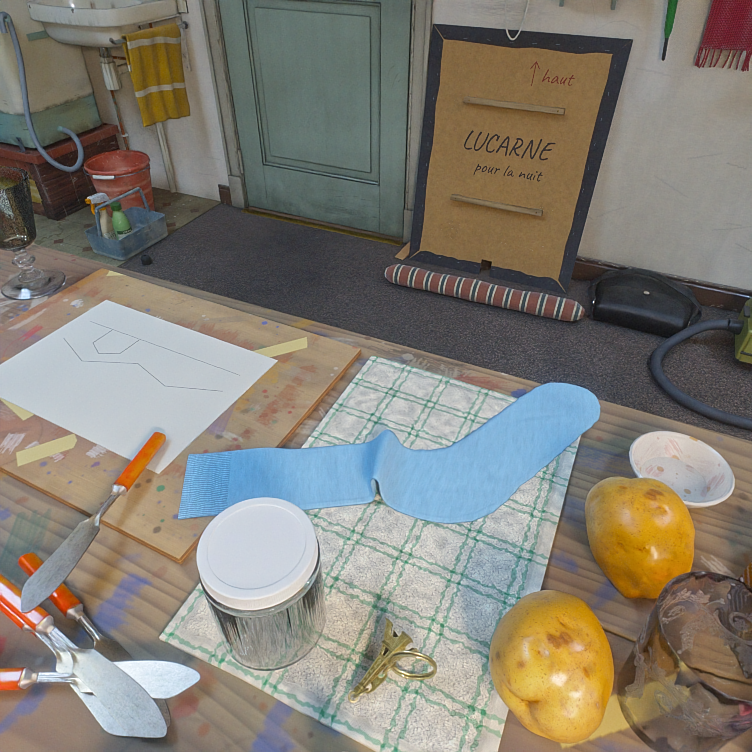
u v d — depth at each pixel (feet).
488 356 6.117
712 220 6.328
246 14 7.189
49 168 8.242
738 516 1.586
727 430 5.282
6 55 7.268
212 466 1.671
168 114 7.632
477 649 1.294
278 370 2.019
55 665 1.278
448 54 6.407
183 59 7.923
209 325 2.227
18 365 2.032
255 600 1.062
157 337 2.160
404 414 1.875
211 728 1.182
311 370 2.019
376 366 2.064
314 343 2.140
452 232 7.316
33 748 1.154
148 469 1.673
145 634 1.332
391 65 6.798
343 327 6.520
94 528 1.451
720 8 5.173
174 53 7.442
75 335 2.169
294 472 1.677
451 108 6.650
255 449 1.722
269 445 1.746
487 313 6.740
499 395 1.946
